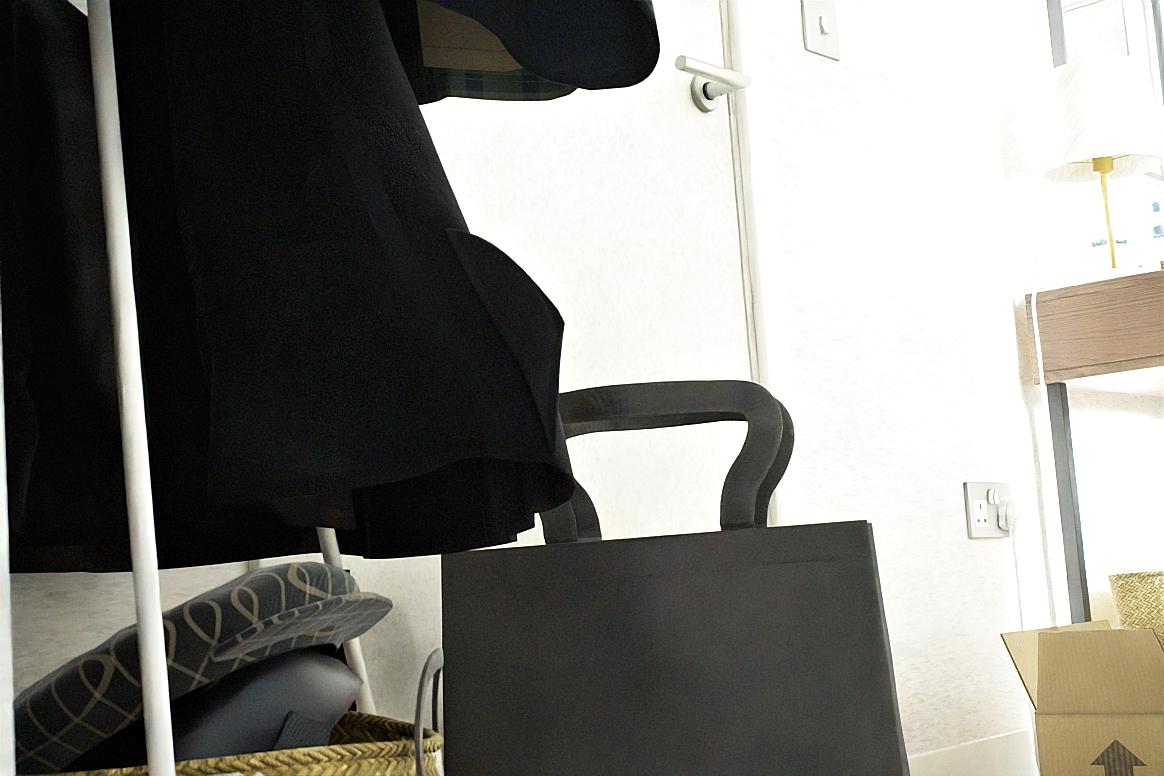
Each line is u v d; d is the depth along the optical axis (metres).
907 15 2.675
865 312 2.455
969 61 2.820
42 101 1.285
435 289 1.132
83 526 1.352
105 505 1.363
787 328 2.260
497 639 1.598
